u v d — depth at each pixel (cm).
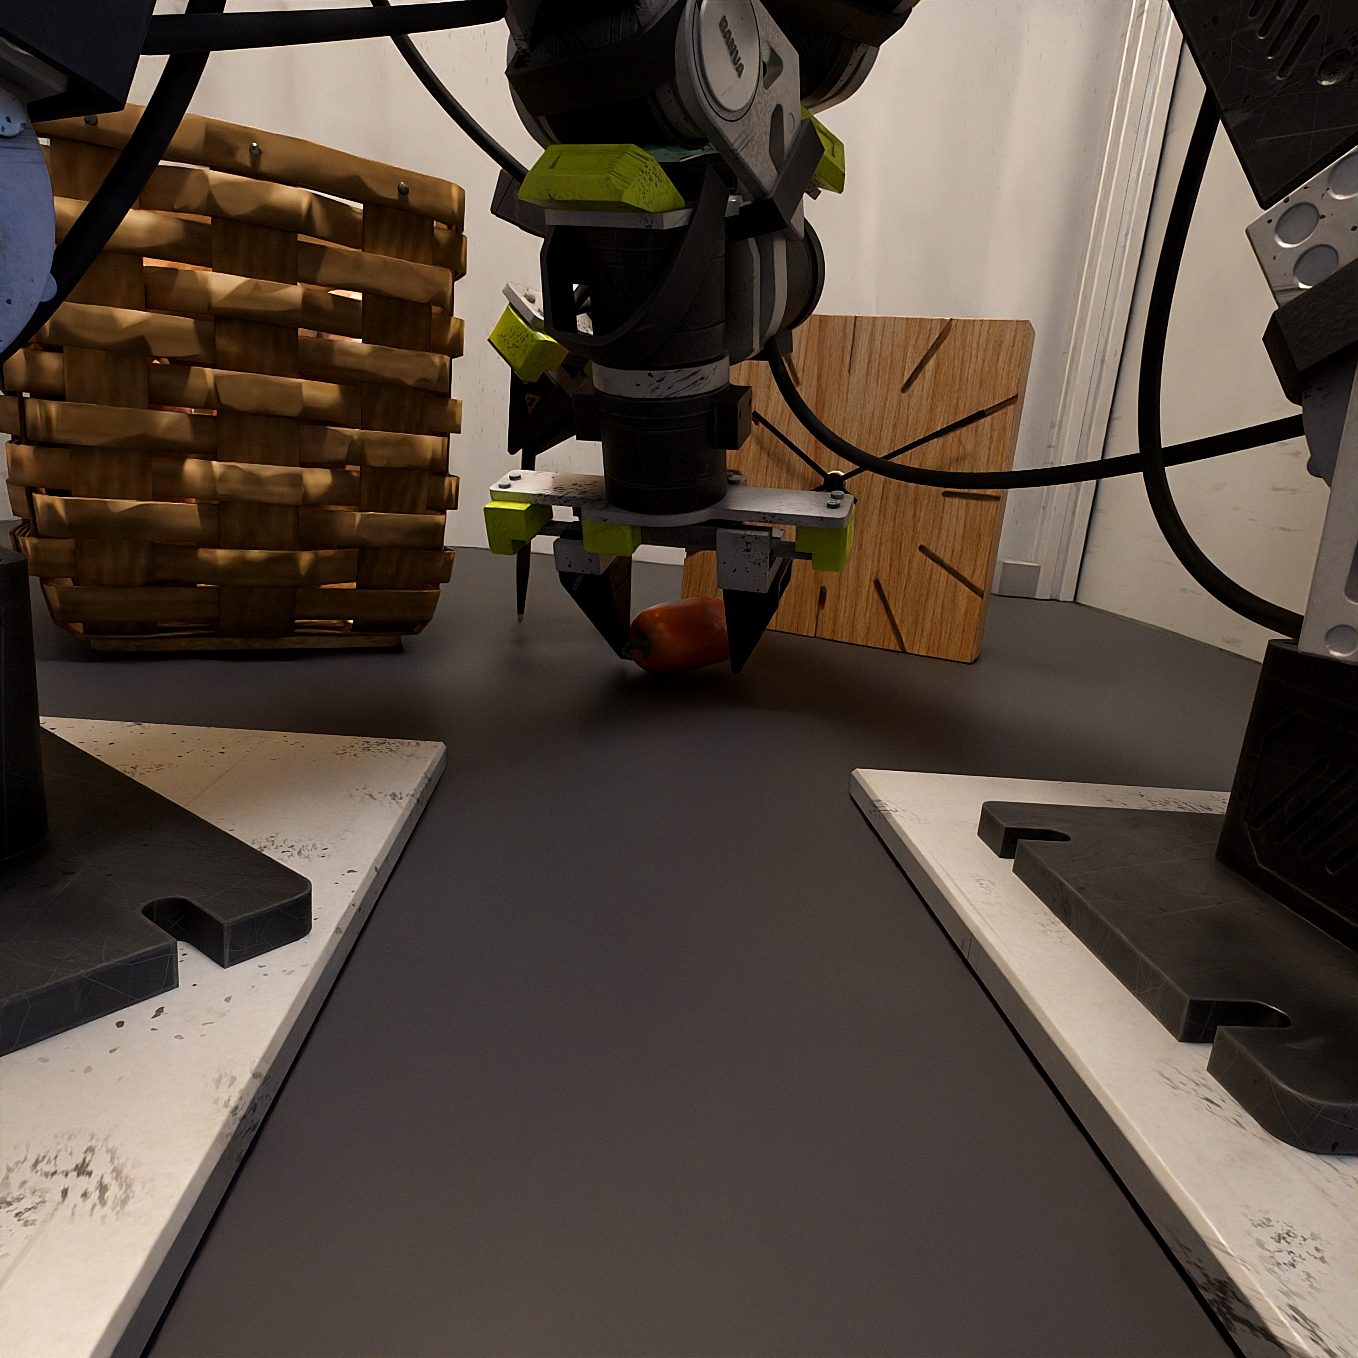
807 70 40.5
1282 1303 11.7
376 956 19.3
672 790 30.5
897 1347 11.7
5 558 17.6
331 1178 13.5
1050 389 94.0
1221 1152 14.3
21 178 16.9
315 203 37.7
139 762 25.8
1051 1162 15.2
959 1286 12.7
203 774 25.4
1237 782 23.2
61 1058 13.9
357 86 82.9
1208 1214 13.0
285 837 22.0
